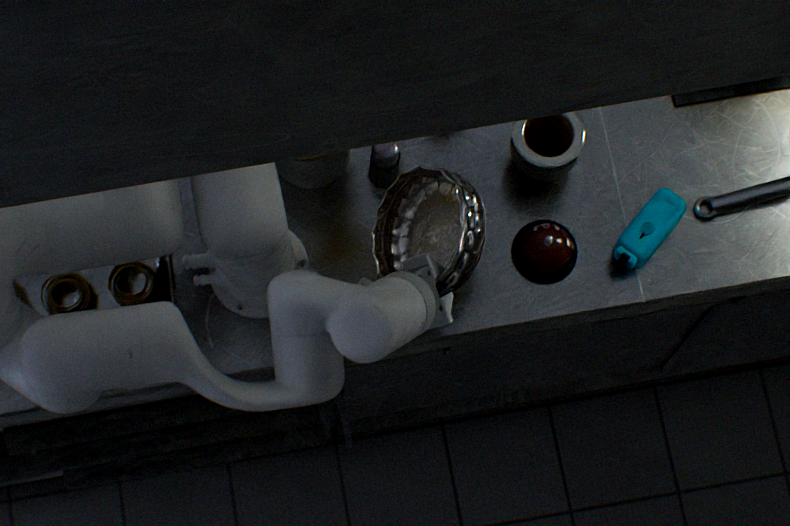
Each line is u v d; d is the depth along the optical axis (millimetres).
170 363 1592
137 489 2812
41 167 840
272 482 2816
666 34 818
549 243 1904
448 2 730
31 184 862
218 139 847
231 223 1642
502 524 2797
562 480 2818
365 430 2658
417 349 1949
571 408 2854
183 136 833
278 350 1631
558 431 2842
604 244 1960
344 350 1600
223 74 763
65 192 884
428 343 1929
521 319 1933
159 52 726
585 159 1990
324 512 2801
